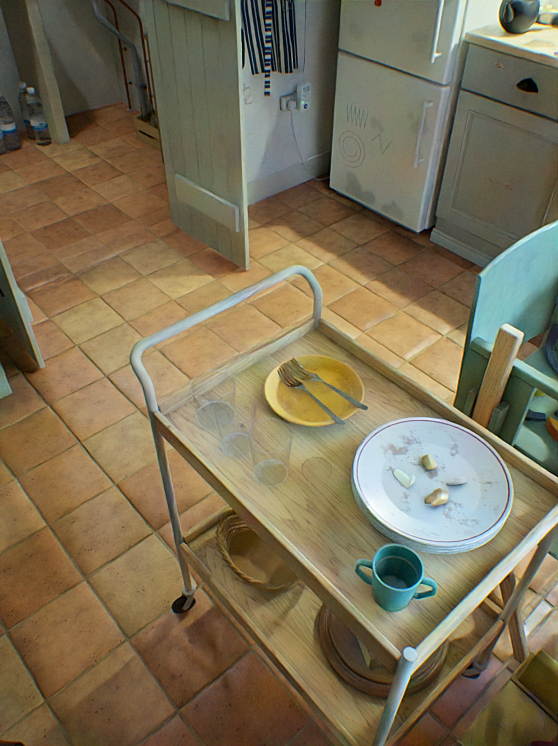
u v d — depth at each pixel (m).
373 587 0.884
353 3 2.632
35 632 1.618
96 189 3.323
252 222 3.089
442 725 1.470
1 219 3.096
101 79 4.052
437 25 2.328
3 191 3.301
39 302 2.617
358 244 2.958
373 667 1.241
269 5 2.598
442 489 1.010
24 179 3.407
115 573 1.737
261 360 1.272
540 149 2.374
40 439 2.083
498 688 1.526
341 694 1.229
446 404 1.148
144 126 3.648
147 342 1.102
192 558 1.408
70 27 3.760
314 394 1.195
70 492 1.931
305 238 2.988
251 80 2.830
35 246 2.923
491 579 0.900
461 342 2.451
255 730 1.456
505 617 1.301
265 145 3.091
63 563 1.758
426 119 2.622
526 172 2.461
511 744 1.024
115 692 1.514
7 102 3.747
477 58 2.387
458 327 2.523
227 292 2.675
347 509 1.017
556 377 1.503
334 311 2.587
